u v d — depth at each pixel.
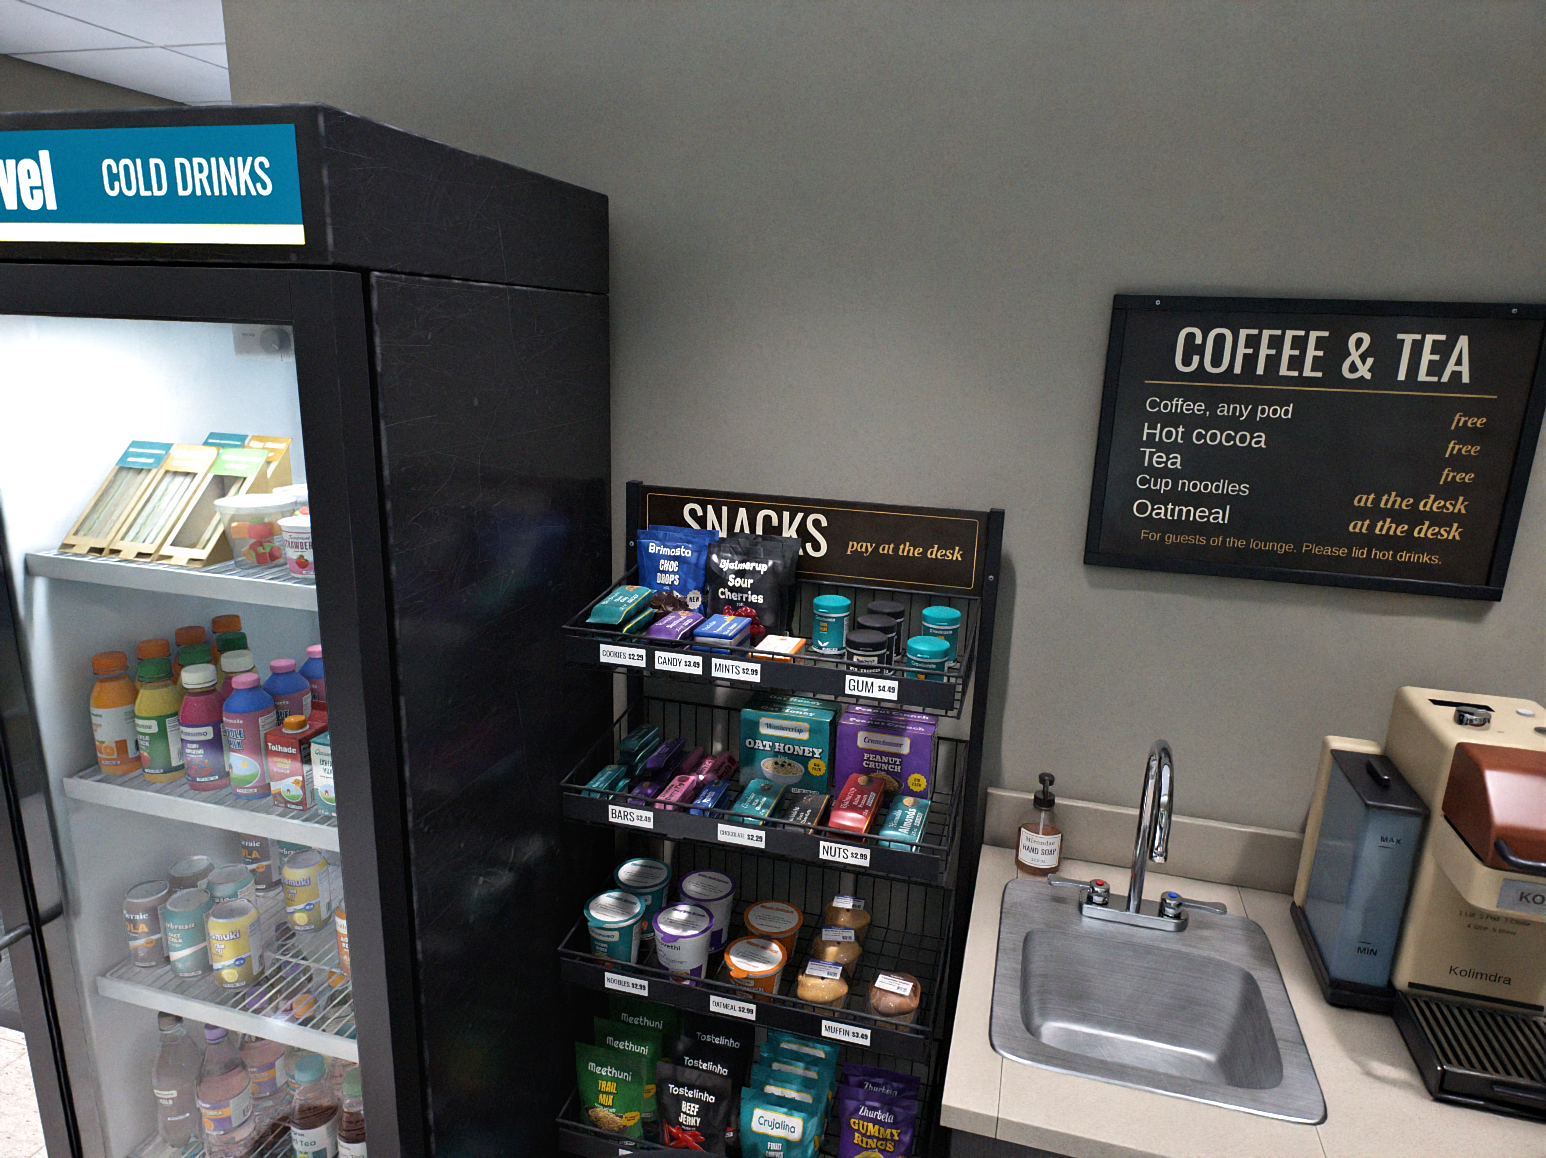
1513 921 1.181
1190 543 1.450
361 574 1.045
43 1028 1.361
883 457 1.555
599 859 1.733
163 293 1.016
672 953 1.467
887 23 1.405
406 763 1.158
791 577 1.545
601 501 1.596
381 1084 1.204
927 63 1.403
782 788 1.495
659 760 1.581
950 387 1.501
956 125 1.412
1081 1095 1.104
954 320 1.476
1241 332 1.366
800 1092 1.511
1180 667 1.506
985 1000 1.257
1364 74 1.266
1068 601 1.529
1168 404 1.413
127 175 0.997
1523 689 1.384
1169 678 1.515
